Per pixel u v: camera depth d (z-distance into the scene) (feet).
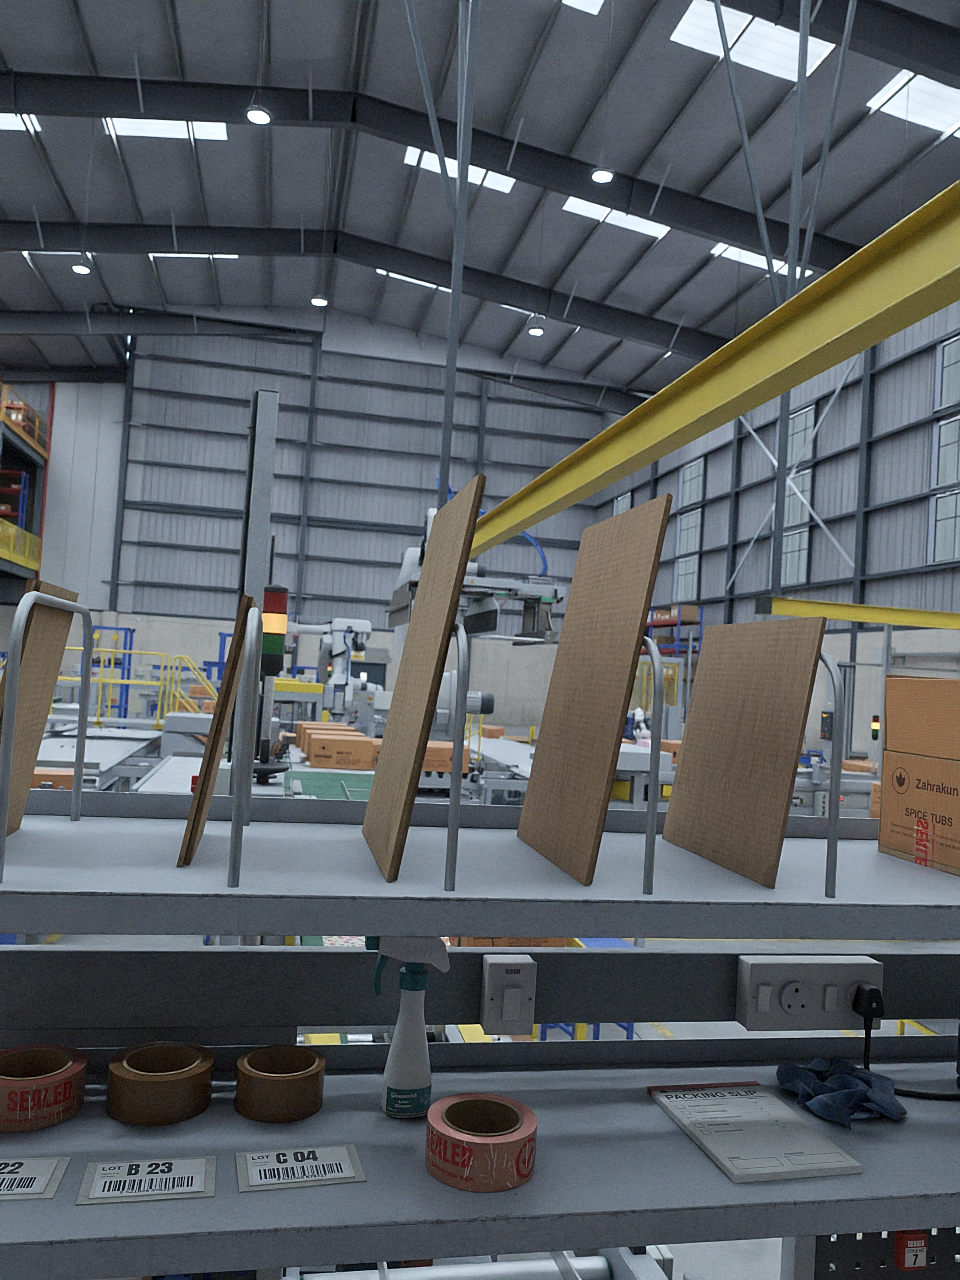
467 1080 3.907
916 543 61.734
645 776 26.791
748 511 84.510
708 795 3.777
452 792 2.883
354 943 12.183
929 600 60.087
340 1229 2.842
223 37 55.122
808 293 6.199
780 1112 3.730
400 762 3.216
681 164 62.370
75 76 56.867
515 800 40.400
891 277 5.479
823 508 72.710
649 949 4.193
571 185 63.228
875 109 53.025
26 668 2.997
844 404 70.904
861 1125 3.721
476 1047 4.054
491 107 60.231
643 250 74.656
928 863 3.814
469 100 21.176
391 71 58.484
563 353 98.960
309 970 3.849
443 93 59.759
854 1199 3.179
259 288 92.506
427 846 3.582
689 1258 10.416
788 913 3.014
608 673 3.298
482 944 12.142
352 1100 3.662
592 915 2.885
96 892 2.605
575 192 62.935
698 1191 3.158
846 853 4.025
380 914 2.758
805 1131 3.581
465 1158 3.074
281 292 93.835
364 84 60.341
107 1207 2.856
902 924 3.093
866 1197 3.189
